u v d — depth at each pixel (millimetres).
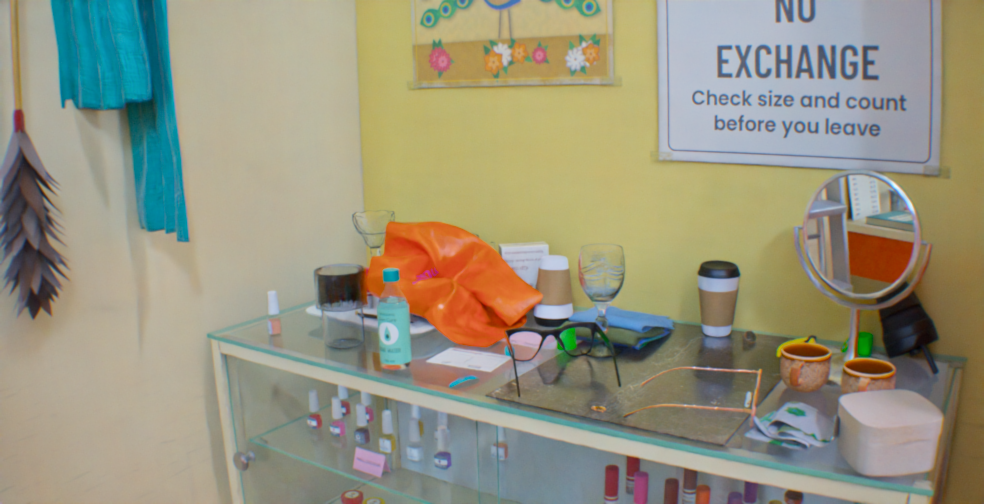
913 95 1095
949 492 1154
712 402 1015
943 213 1104
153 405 1345
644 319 1288
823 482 821
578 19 1378
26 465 1148
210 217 1418
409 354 1180
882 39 1106
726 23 1236
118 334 1280
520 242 1531
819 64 1167
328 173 1645
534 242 1457
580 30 1380
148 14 1165
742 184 1275
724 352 1198
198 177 1388
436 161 1608
